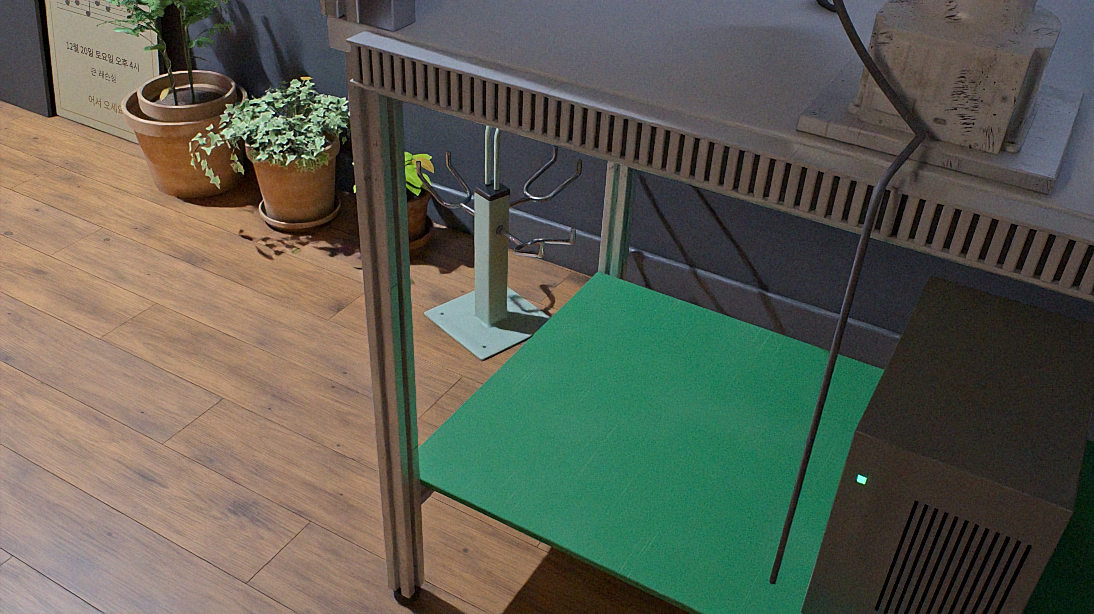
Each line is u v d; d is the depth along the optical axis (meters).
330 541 1.534
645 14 0.983
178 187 2.372
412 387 1.228
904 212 0.713
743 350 1.594
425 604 1.444
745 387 1.517
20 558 1.484
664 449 1.396
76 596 1.432
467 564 1.507
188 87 2.443
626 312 1.668
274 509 1.583
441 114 2.181
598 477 1.346
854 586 1.109
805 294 1.936
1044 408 1.044
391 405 1.215
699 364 1.559
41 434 1.703
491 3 0.992
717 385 1.518
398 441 1.245
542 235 2.190
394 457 1.267
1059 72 0.896
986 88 0.696
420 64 0.874
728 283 2.002
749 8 1.010
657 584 1.201
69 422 1.731
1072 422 1.027
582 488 1.328
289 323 1.993
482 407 1.455
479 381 1.866
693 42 0.923
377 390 1.215
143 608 1.419
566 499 1.310
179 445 1.694
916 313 1.180
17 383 1.810
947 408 1.038
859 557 1.084
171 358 1.887
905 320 1.854
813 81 0.855
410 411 1.245
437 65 0.864
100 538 1.521
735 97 0.820
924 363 1.100
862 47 0.696
